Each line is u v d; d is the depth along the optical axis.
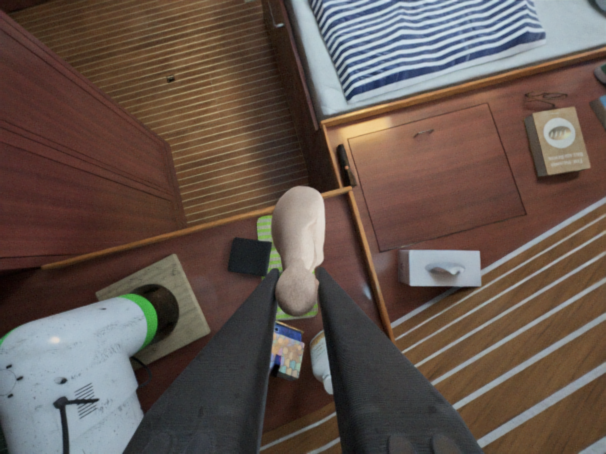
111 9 1.460
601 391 0.269
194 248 0.521
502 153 0.686
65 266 0.524
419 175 0.686
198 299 0.512
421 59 0.666
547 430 0.262
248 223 0.523
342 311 0.063
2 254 0.466
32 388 0.249
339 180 0.654
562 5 0.719
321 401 0.489
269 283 0.083
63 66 0.739
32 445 0.240
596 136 0.684
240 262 0.497
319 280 0.086
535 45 0.699
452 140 0.692
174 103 1.400
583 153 0.651
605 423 0.243
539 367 0.331
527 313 0.431
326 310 0.067
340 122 0.692
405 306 0.656
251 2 1.443
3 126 0.526
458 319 0.523
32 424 0.243
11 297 0.521
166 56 1.426
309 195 0.163
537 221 0.668
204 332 0.491
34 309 0.518
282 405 0.490
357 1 0.682
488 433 0.292
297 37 0.782
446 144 0.691
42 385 0.253
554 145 0.654
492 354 0.391
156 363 0.503
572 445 0.241
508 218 0.670
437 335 0.506
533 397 0.300
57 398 0.256
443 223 0.673
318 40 0.727
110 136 0.882
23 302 0.520
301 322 0.503
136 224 0.901
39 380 0.253
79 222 0.659
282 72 1.226
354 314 0.062
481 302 0.530
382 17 0.676
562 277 0.472
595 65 0.702
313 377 0.494
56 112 0.676
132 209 0.901
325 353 0.398
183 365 0.501
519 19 0.650
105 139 0.851
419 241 0.670
